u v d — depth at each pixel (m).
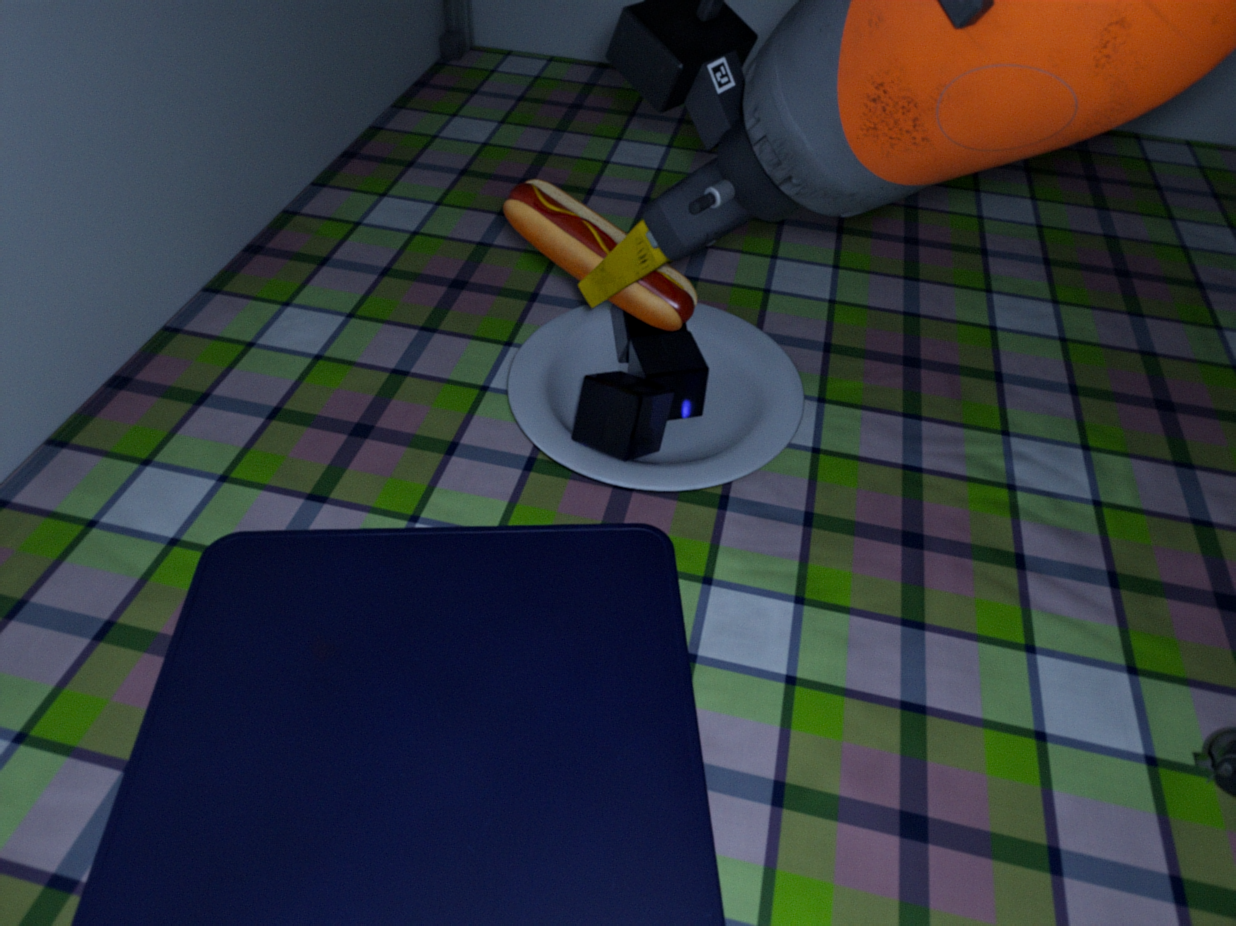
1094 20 0.284
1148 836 0.473
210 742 0.488
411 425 0.678
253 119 0.820
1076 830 0.473
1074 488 0.658
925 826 0.472
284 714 0.501
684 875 0.447
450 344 0.751
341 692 0.512
